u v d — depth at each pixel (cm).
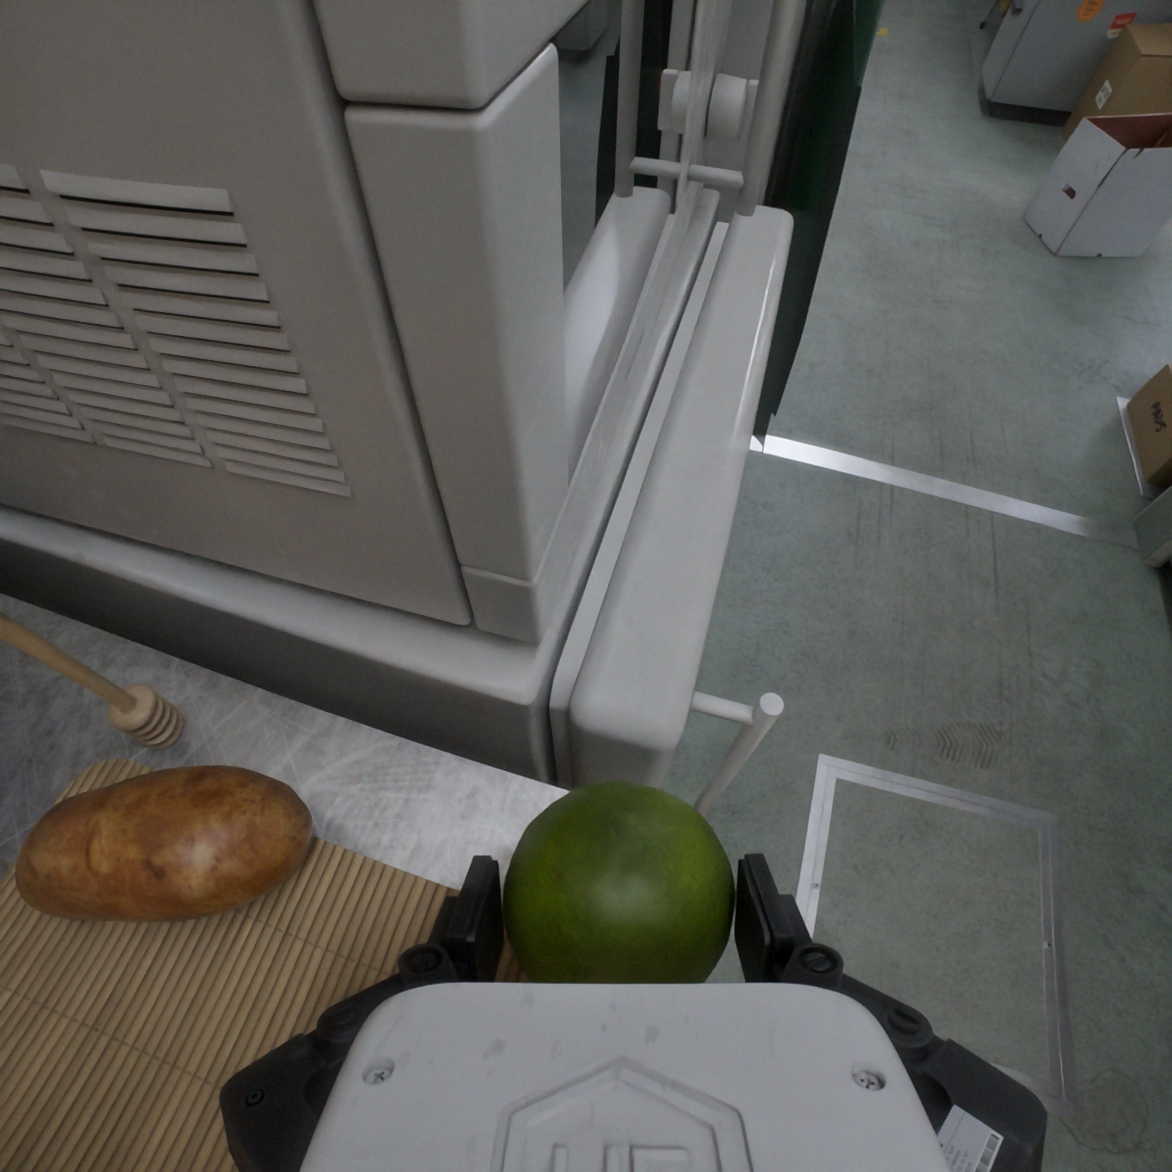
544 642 28.6
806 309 67.1
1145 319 183.2
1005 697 117.4
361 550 24.0
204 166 12.0
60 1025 20.0
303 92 10.3
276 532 24.7
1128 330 180.0
